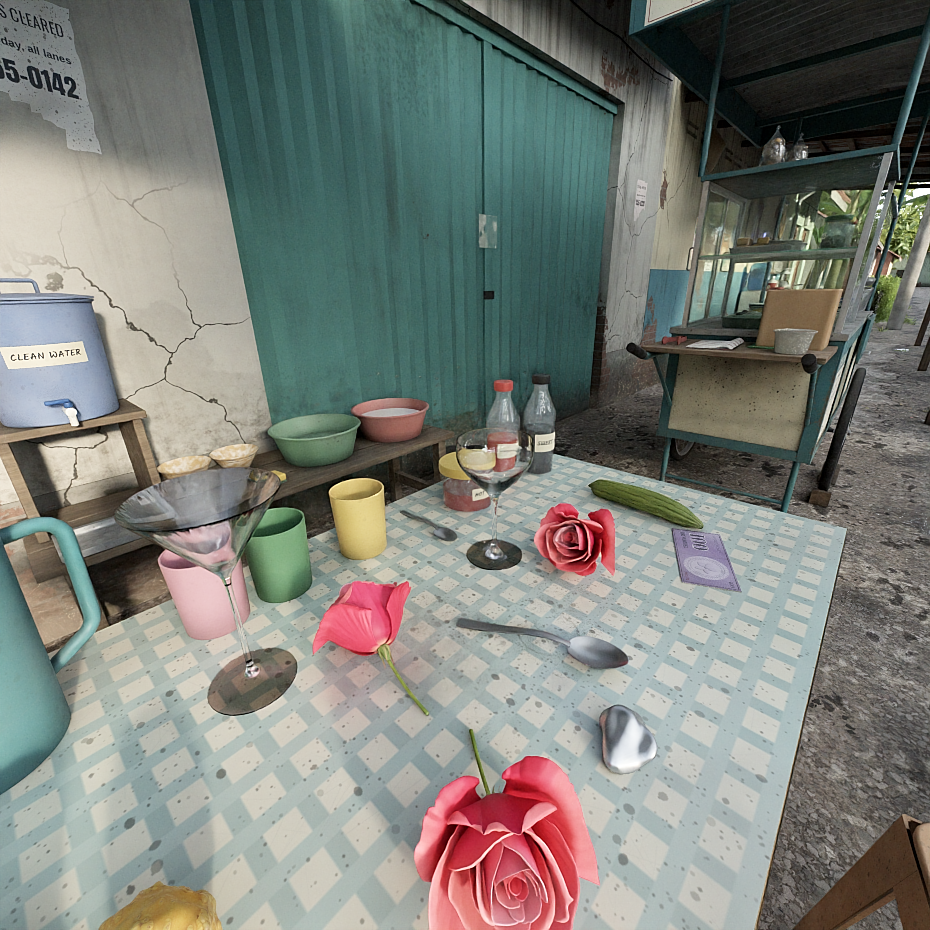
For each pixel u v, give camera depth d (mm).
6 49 1118
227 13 1480
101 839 305
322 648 463
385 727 378
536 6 2382
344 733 374
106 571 1546
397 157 2065
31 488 1353
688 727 372
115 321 1404
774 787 327
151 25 1303
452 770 343
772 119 2814
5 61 1121
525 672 429
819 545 623
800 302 1559
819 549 614
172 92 1373
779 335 1627
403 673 431
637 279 4076
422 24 1996
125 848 299
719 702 394
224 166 1576
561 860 261
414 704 399
